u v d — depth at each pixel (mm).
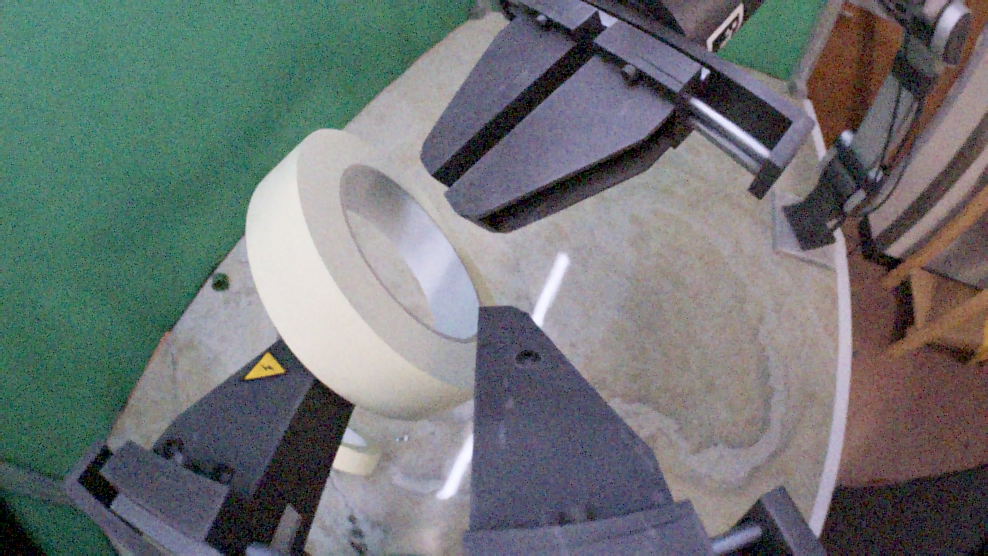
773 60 746
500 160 111
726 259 450
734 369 344
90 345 228
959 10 109
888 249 1050
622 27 106
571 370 74
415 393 77
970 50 531
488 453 52
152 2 270
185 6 318
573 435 55
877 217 1143
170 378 324
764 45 731
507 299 439
